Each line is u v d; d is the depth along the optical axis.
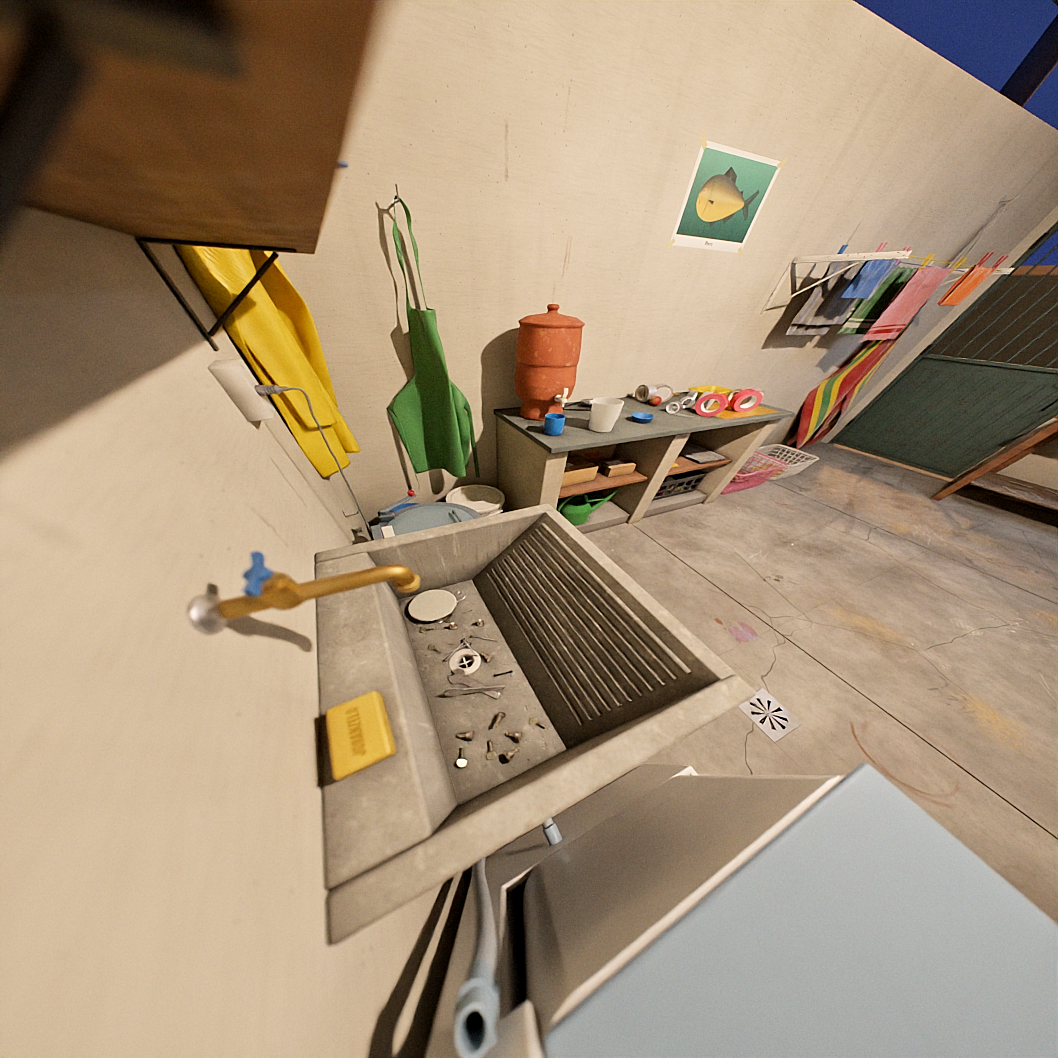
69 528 0.201
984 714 1.135
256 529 0.448
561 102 0.852
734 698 0.441
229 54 0.067
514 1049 0.229
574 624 0.656
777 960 0.261
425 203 0.901
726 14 0.843
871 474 2.732
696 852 0.360
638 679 0.541
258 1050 0.186
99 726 0.174
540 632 0.709
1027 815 0.911
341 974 0.271
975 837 0.869
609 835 0.545
